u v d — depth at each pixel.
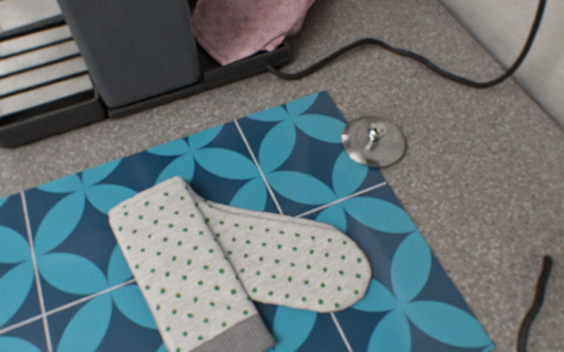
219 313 0.401
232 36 0.560
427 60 0.562
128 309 0.415
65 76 0.515
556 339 0.401
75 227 0.458
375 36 0.597
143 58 0.473
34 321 0.410
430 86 0.552
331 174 0.487
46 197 0.475
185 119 0.529
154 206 0.440
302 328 0.406
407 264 0.435
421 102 0.539
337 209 0.466
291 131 0.517
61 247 0.447
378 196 0.473
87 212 0.466
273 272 0.420
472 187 0.480
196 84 0.538
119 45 0.449
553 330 0.405
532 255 0.441
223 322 0.397
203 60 0.558
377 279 0.428
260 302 0.418
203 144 0.508
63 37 0.546
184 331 0.394
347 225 0.456
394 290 0.422
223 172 0.489
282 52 0.546
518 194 0.475
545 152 0.502
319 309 0.407
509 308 0.415
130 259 0.417
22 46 0.539
